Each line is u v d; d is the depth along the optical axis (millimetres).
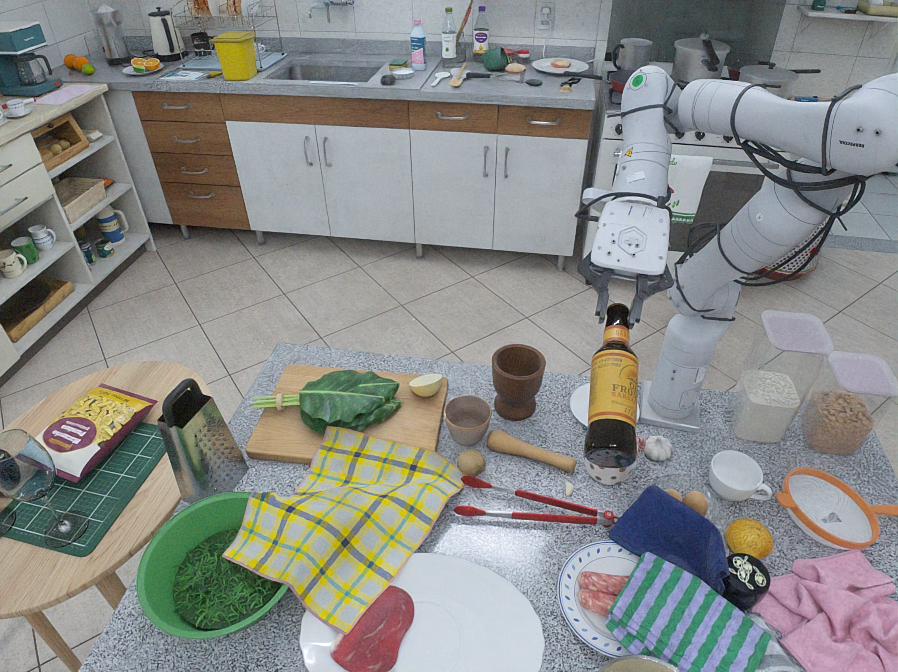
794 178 759
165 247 3271
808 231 778
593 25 2763
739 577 852
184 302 2859
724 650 790
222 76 2728
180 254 3210
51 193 2473
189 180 3014
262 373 1310
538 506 1038
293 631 868
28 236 2678
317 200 2961
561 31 2804
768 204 783
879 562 941
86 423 1140
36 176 2386
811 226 770
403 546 944
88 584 950
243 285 2969
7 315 2516
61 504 1060
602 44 2808
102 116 2775
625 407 712
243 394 2364
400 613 868
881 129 591
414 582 914
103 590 1026
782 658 786
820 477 1038
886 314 2751
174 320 2747
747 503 1036
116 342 2624
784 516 1014
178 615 857
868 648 821
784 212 770
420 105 2575
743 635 802
